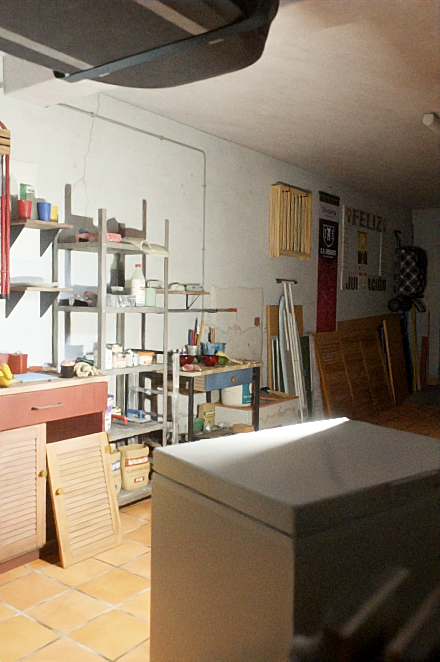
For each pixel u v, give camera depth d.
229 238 4.796
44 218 3.128
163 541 1.605
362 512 1.323
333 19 2.209
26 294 3.295
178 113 4.056
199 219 4.479
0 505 2.649
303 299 5.824
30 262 3.307
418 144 4.763
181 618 1.541
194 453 1.594
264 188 5.175
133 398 3.899
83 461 2.989
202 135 4.462
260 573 1.288
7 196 3.029
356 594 0.534
